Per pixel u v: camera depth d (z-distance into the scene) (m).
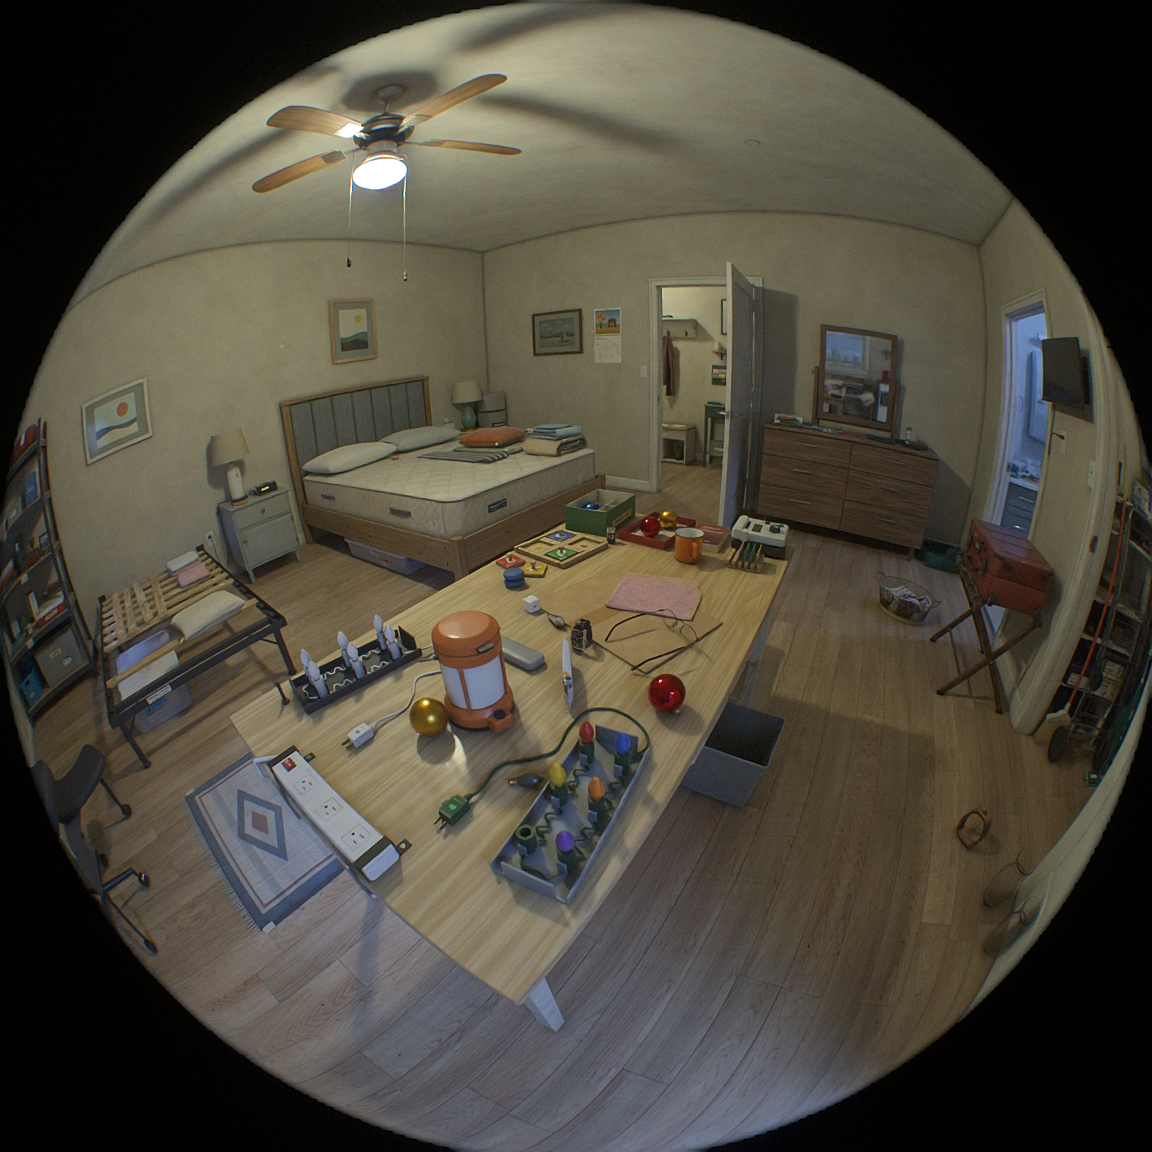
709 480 4.935
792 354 3.222
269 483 2.899
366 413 3.755
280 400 3.053
